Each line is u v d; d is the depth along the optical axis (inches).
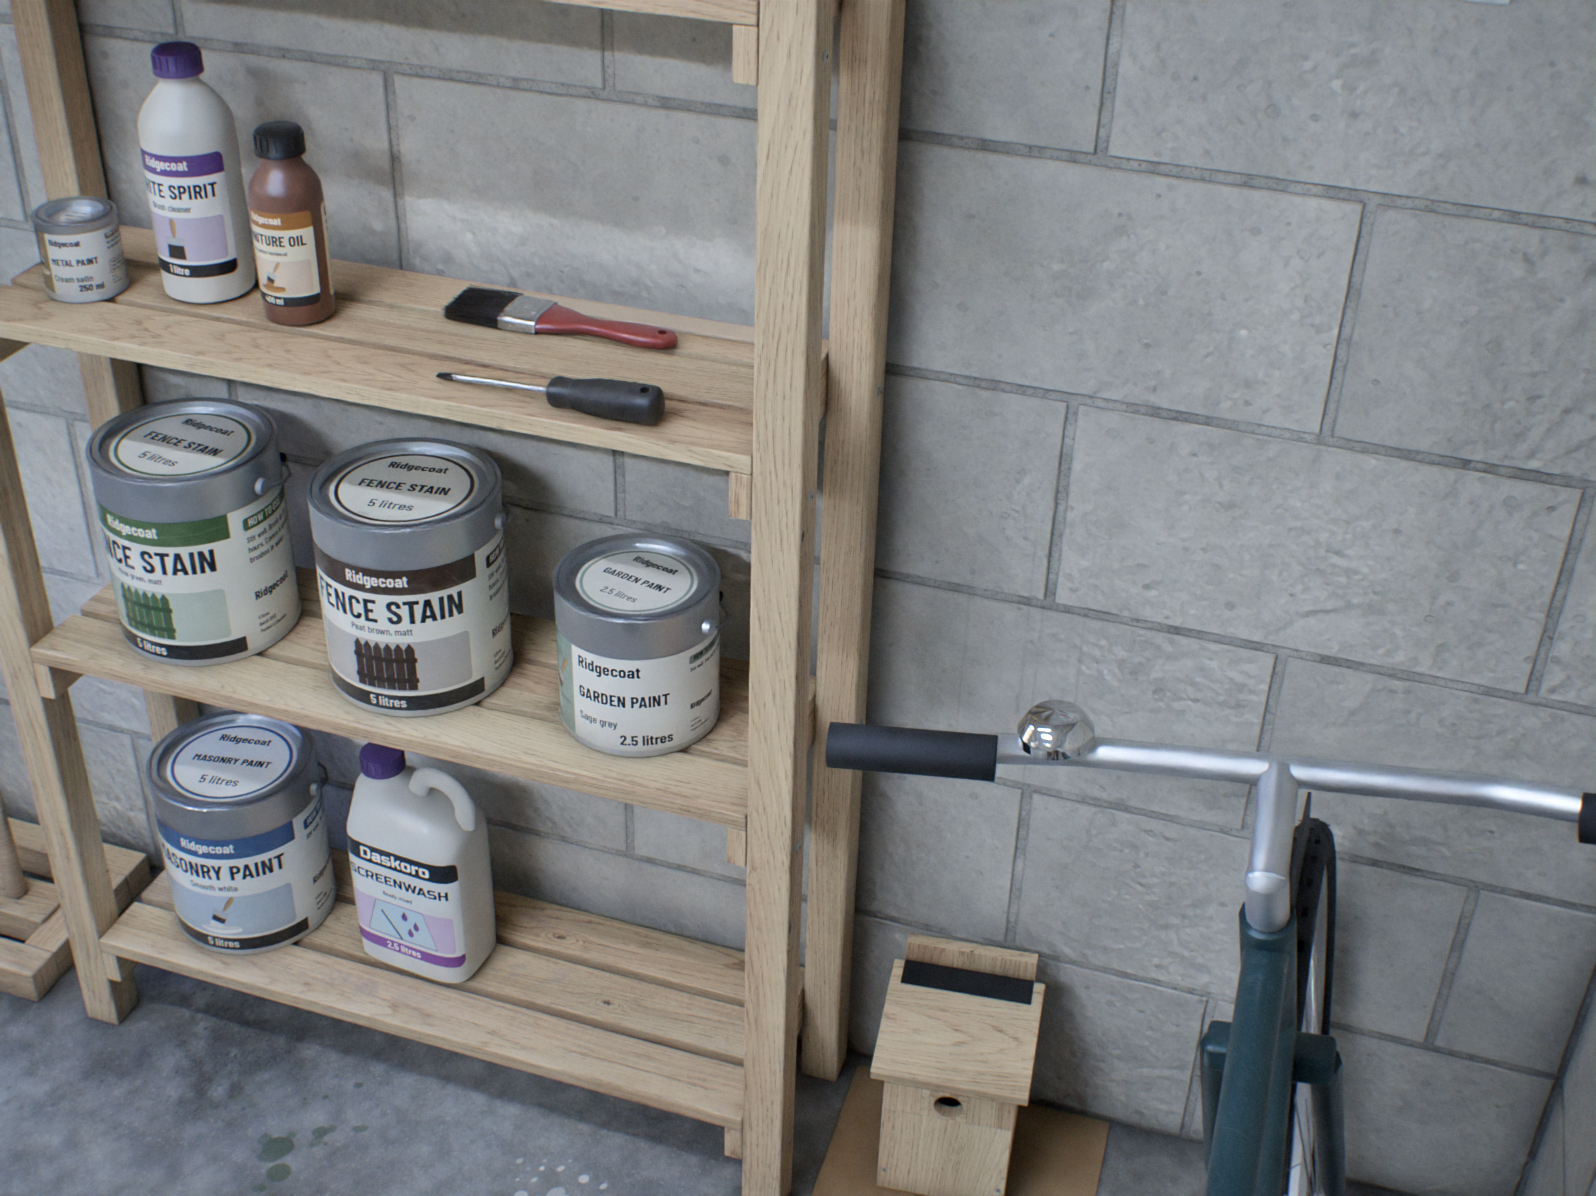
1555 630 66.01
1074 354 66.39
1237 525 67.77
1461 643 67.31
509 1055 80.13
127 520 72.42
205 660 75.69
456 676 72.92
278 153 64.88
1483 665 67.47
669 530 76.09
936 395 68.97
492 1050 80.33
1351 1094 79.69
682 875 85.64
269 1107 84.38
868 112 62.10
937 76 62.81
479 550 71.07
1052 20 60.64
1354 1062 78.75
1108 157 62.49
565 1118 84.33
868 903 82.88
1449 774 46.57
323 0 68.66
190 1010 89.26
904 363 68.71
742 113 65.85
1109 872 77.72
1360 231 61.07
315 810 84.02
